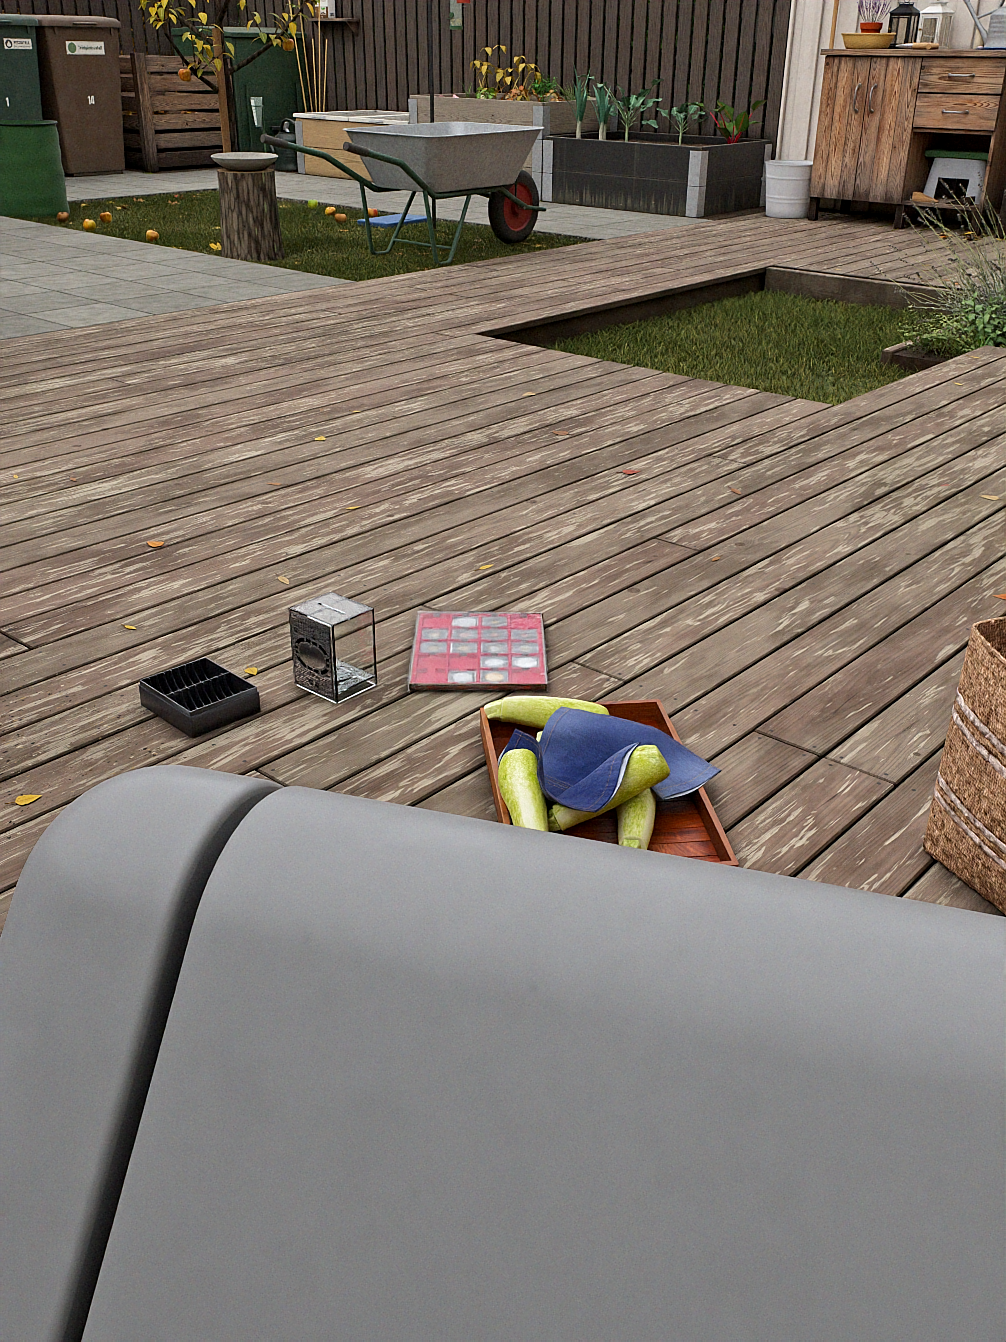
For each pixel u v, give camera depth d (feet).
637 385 12.975
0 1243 0.671
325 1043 0.660
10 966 0.722
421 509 9.510
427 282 18.224
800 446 11.080
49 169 24.120
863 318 18.158
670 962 0.639
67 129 29.722
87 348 14.181
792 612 7.865
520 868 0.691
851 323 18.130
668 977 0.635
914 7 23.255
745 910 0.660
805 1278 0.582
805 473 10.391
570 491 9.929
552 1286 0.605
